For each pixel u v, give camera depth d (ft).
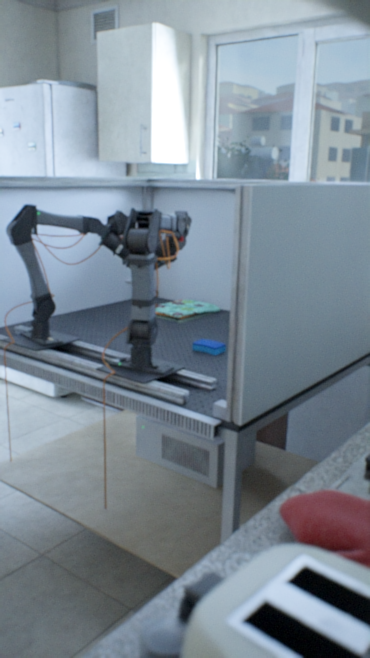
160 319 8.230
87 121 11.409
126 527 6.586
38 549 7.390
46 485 7.427
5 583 6.771
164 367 5.726
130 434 8.922
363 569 1.554
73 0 12.552
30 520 7.997
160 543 6.315
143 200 9.309
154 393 5.403
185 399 5.243
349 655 1.299
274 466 8.039
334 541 2.501
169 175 11.921
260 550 2.642
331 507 2.672
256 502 7.146
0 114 11.343
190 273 9.168
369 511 2.642
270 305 4.850
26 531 7.752
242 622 1.371
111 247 6.780
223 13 10.507
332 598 1.530
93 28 12.394
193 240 9.013
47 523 7.938
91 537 7.655
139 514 6.842
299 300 5.247
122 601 6.527
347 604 1.502
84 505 7.002
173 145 11.121
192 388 5.617
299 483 3.224
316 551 1.624
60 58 13.174
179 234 6.300
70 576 6.912
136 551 6.174
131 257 5.473
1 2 11.911
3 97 11.195
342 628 1.344
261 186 4.426
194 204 8.875
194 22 10.903
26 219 6.221
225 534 5.178
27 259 6.343
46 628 6.120
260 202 4.454
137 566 7.112
